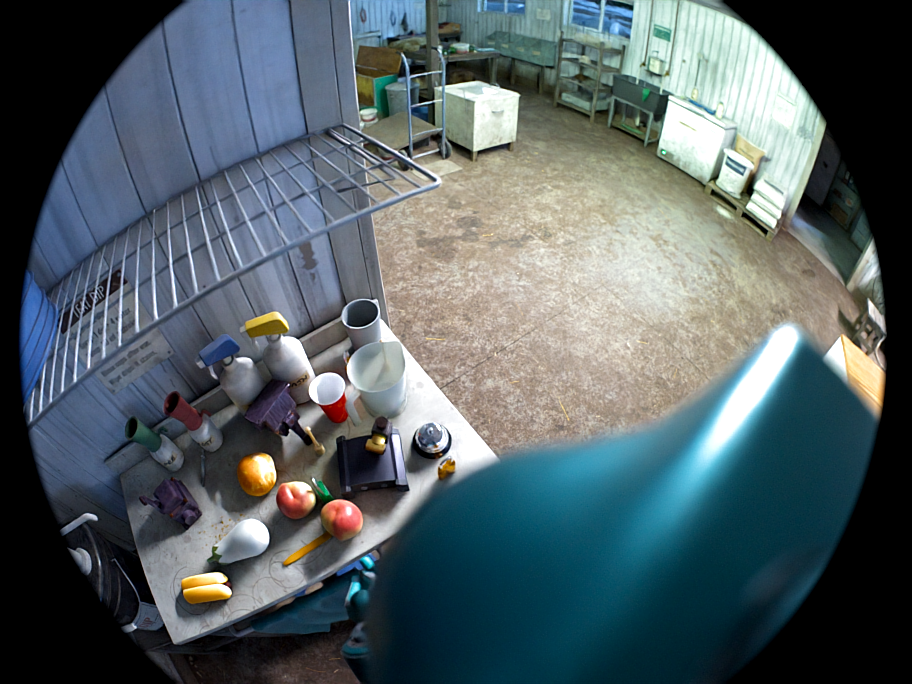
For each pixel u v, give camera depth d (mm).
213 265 392
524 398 1939
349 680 1095
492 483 101
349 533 675
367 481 743
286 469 805
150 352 669
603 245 2706
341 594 725
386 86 3808
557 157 3616
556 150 3731
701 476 63
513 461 110
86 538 530
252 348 876
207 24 348
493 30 5259
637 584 51
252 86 491
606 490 78
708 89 3155
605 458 95
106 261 488
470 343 2149
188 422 722
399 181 3241
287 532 715
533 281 2449
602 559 59
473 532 86
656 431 105
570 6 3941
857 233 3255
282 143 609
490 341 2157
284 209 707
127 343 324
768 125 2733
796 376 74
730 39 2411
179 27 317
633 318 2269
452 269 2512
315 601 678
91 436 636
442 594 75
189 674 922
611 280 2474
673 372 2020
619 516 66
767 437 65
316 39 491
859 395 68
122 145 389
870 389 975
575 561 62
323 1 437
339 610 816
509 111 3257
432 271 2501
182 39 338
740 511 56
